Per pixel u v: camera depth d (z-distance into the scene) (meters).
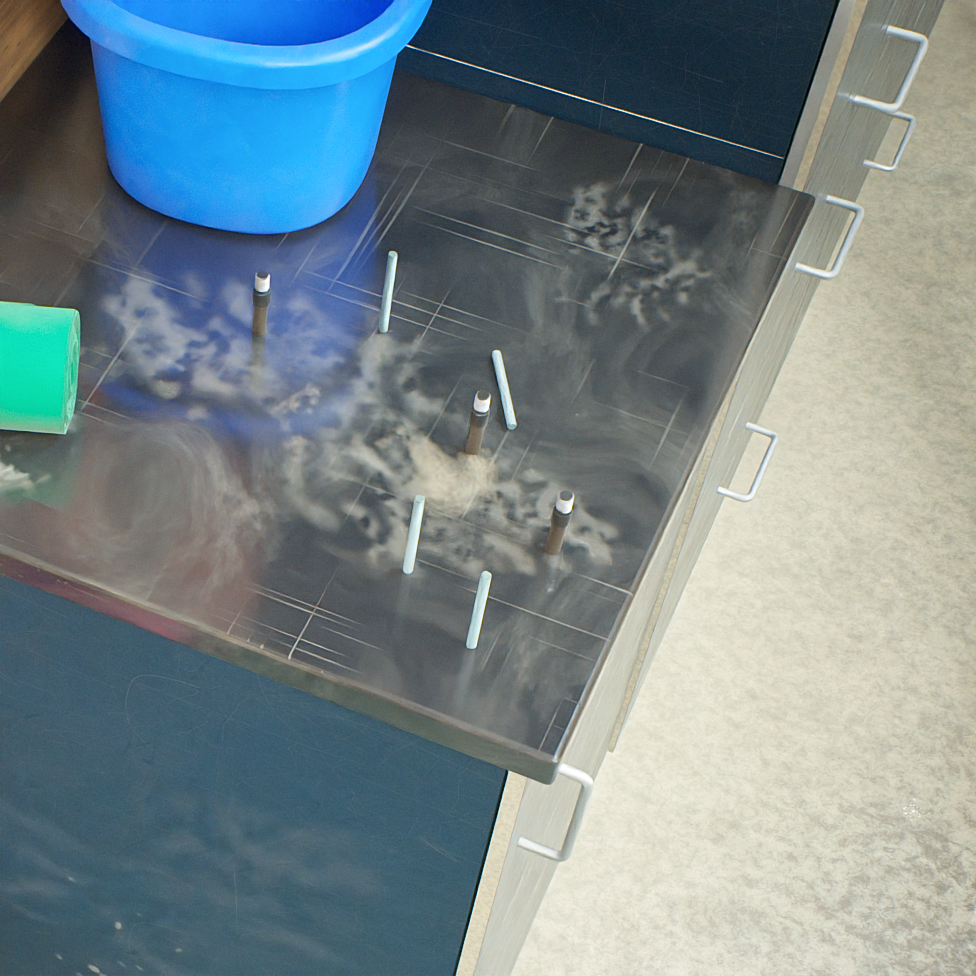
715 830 2.289
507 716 1.302
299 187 1.506
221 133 1.463
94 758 1.550
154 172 1.521
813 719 2.378
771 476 2.589
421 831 1.430
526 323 1.501
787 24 1.493
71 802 1.617
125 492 1.403
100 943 1.785
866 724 2.375
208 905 1.647
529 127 1.624
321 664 1.323
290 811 1.485
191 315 1.500
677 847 2.276
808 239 1.956
